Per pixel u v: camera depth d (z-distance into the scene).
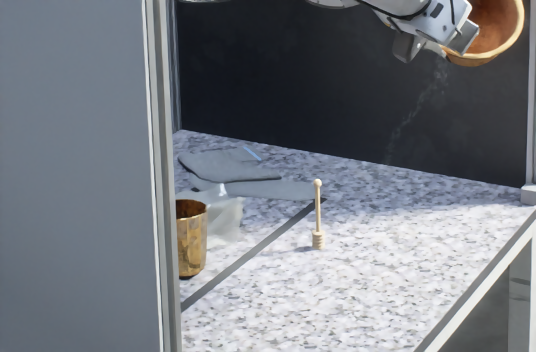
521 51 2.111
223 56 2.406
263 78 2.374
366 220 2.063
